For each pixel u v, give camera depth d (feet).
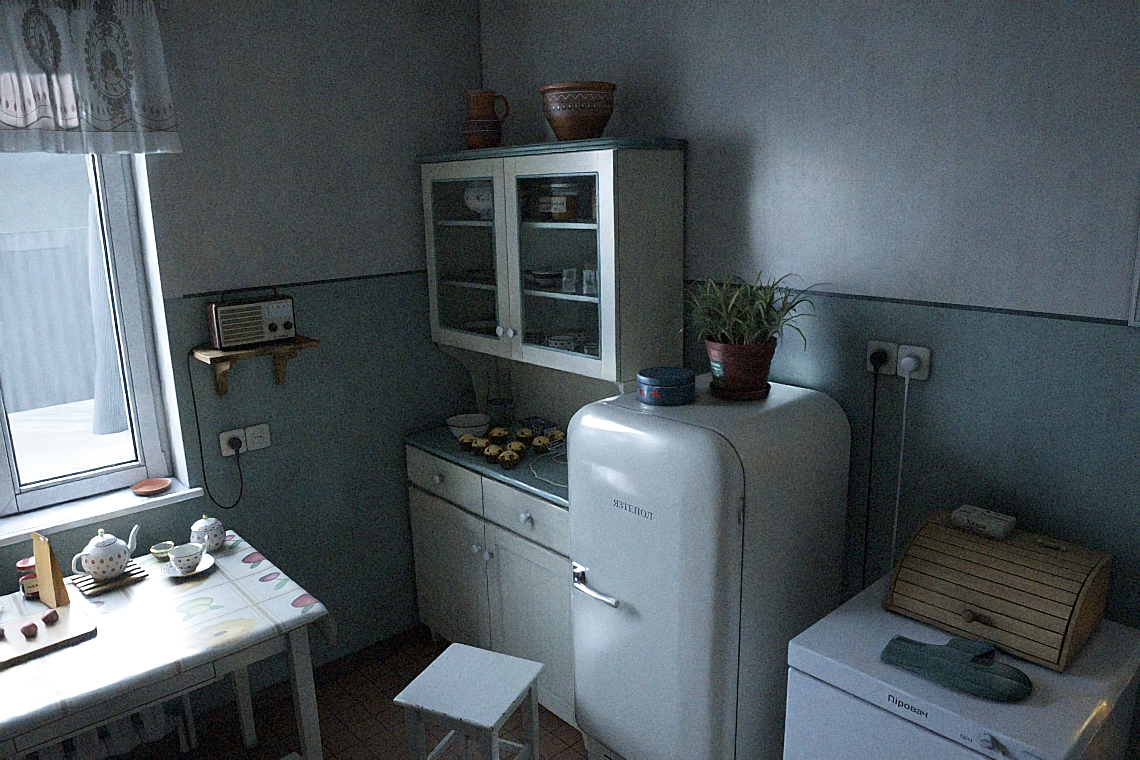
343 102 9.023
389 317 9.857
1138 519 5.544
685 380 6.697
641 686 6.824
